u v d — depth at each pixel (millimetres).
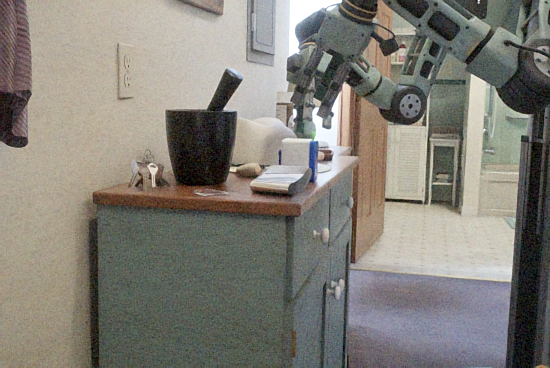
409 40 6313
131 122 1421
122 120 1379
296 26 1554
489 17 1347
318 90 1225
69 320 1210
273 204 1131
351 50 1095
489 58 1018
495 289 3462
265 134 1611
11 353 1041
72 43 1172
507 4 1305
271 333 1177
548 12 1073
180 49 1677
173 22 1623
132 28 1403
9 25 844
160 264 1213
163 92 1584
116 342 1255
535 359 1515
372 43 3976
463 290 3432
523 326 1567
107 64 1303
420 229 4999
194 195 1190
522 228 1570
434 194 6445
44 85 1094
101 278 1245
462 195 5810
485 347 2649
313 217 1362
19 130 929
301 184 1235
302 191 1266
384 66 4417
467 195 5604
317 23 1125
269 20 2504
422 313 3053
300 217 1218
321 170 1597
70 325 1214
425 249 4341
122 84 1359
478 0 1375
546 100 1028
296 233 1187
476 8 1383
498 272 3800
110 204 1207
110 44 1311
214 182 1329
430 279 3628
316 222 1404
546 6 1078
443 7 1021
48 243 1129
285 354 1179
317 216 1413
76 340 1238
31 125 1064
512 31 1327
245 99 2292
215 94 1299
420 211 5793
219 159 1316
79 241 1231
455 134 6084
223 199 1155
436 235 4792
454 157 6300
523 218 1565
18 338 1058
